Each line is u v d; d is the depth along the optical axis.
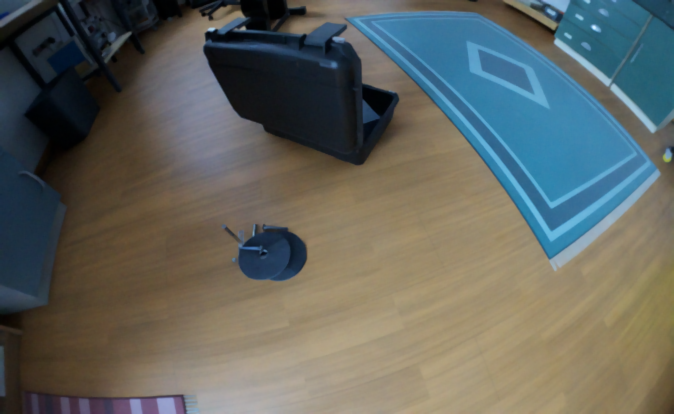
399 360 0.528
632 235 0.624
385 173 0.803
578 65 1.333
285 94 0.539
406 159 0.830
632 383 0.370
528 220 0.688
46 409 0.360
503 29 1.540
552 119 0.945
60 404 0.388
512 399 0.444
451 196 0.750
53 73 1.050
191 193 0.799
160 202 0.787
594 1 0.952
